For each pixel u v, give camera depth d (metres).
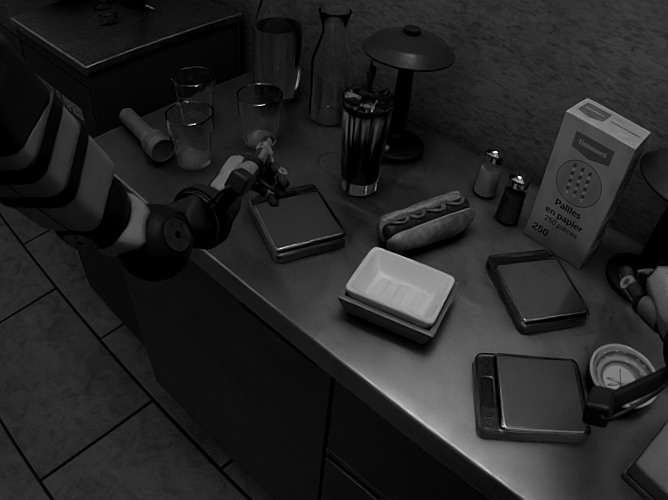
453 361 0.657
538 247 0.814
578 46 0.755
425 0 0.896
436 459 0.652
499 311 0.718
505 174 0.945
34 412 1.497
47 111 0.319
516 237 0.827
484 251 0.800
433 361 0.655
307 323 0.685
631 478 0.538
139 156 0.913
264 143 0.624
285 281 0.732
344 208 0.848
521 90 0.860
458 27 0.880
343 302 0.675
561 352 0.674
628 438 0.585
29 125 0.301
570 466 0.559
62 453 1.417
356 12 1.009
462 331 0.691
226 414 1.156
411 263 0.702
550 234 0.797
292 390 0.842
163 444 1.476
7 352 1.636
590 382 0.642
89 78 1.004
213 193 0.536
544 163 0.897
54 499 1.318
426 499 0.723
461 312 0.713
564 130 0.702
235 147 0.947
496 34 0.839
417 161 0.952
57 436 1.452
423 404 0.611
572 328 0.703
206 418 1.293
